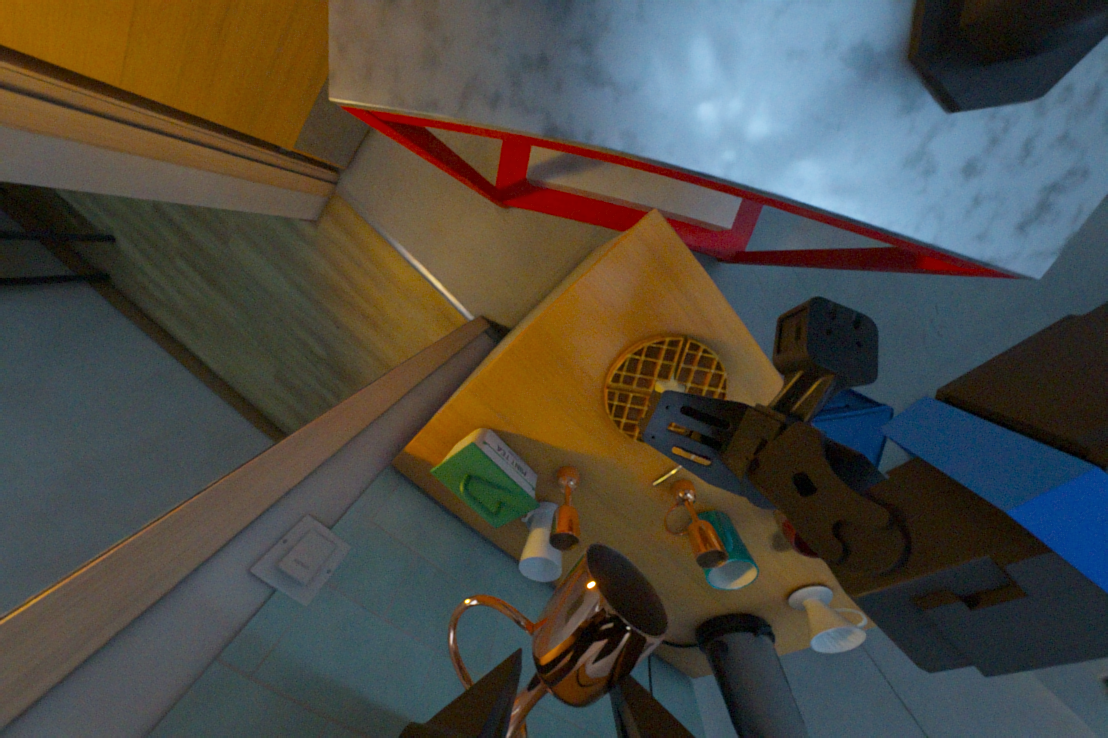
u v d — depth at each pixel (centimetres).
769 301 115.5
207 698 22.0
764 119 28.1
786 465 12.6
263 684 24.8
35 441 101.6
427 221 119.9
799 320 15.5
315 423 45.8
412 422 63.8
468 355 102.7
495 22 27.7
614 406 39.5
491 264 124.0
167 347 156.9
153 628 22.6
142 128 58.6
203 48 56.3
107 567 22.2
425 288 131.4
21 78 42.2
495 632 45.1
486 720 8.1
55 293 131.8
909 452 9.2
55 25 40.4
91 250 145.8
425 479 51.9
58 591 19.7
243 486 33.4
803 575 51.0
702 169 30.7
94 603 20.6
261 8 58.4
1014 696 64.0
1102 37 21.0
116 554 23.0
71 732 17.1
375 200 118.8
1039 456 5.6
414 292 132.7
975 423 6.9
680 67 27.4
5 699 15.8
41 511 93.5
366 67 30.4
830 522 9.4
